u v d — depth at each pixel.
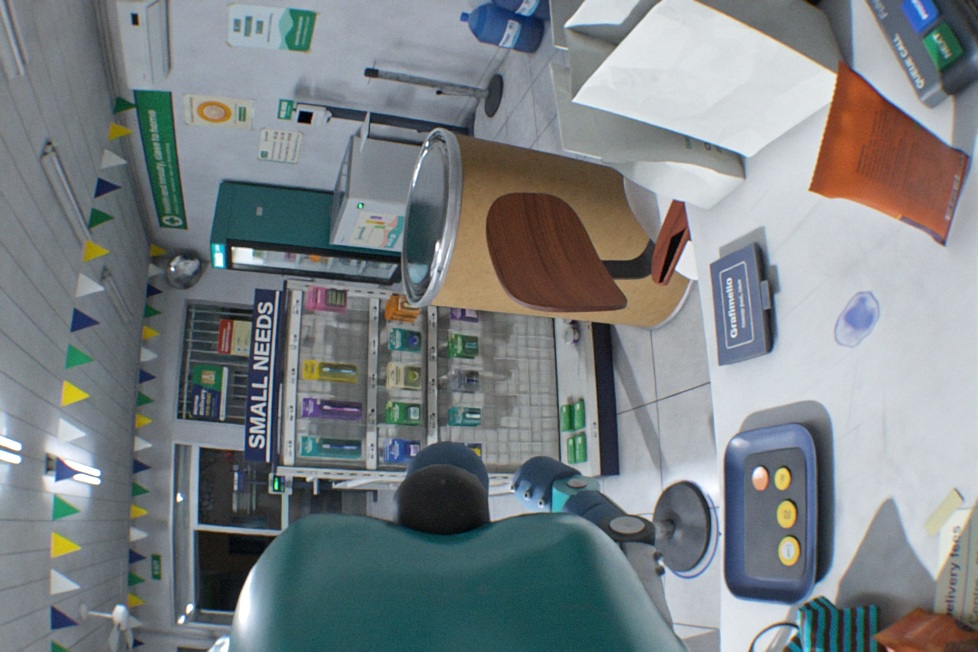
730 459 0.577
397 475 2.282
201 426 6.622
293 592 0.072
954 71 0.313
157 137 4.660
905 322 0.398
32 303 3.019
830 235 0.485
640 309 2.078
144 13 3.051
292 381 2.264
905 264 0.400
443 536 0.085
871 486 0.412
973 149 0.326
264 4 3.404
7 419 2.660
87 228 3.792
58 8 2.497
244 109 4.451
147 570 5.889
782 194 0.547
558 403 2.644
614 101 0.523
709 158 0.592
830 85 0.456
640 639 0.072
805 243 0.516
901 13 0.355
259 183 5.555
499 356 2.597
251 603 0.076
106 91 3.864
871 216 0.437
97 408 4.736
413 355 2.474
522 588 0.074
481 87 4.357
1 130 2.211
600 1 0.505
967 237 0.337
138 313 6.388
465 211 1.750
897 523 0.377
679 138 0.587
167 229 6.318
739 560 0.544
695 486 1.919
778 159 0.552
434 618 0.070
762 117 0.526
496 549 0.080
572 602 0.072
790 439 0.506
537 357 2.655
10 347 2.700
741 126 0.546
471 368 2.533
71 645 3.374
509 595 0.073
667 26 0.419
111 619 4.723
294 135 4.854
